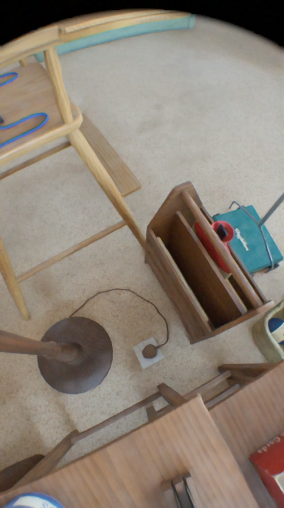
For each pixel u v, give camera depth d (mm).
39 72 537
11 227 1048
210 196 1105
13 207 1078
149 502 338
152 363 866
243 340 924
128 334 925
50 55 342
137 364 895
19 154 472
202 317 673
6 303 952
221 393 764
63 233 1042
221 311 760
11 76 536
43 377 859
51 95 507
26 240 1031
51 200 1089
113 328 930
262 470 372
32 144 469
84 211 1073
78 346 841
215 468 352
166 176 1133
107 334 906
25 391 861
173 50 1463
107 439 821
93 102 1282
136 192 1105
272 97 1336
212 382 771
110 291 972
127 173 748
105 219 1063
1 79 534
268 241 976
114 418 738
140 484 345
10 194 1098
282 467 340
